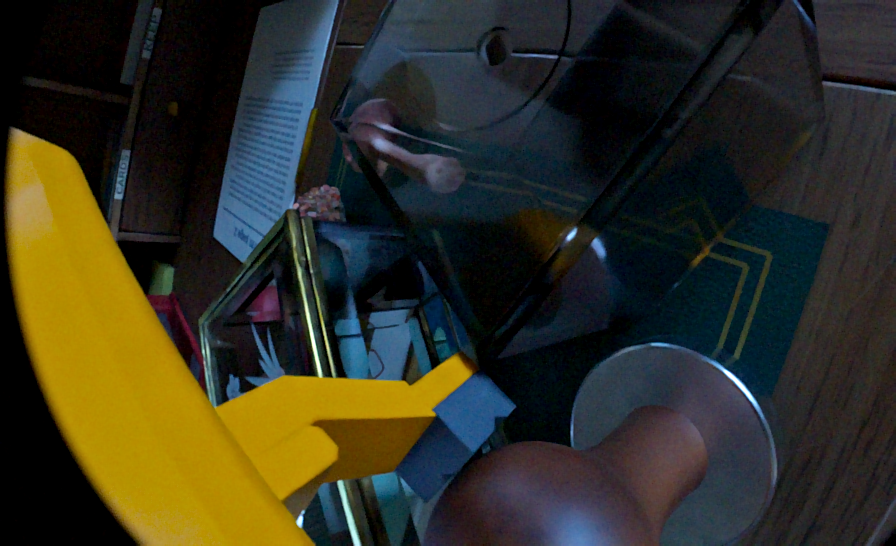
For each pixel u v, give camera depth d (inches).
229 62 16.10
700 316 4.92
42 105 16.95
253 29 14.84
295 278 5.25
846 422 3.92
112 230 15.74
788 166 4.54
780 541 4.08
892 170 3.93
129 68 15.40
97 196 19.91
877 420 3.75
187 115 16.95
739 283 4.71
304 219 5.72
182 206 17.64
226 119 15.45
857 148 4.14
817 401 4.11
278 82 12.69
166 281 17.94
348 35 10.45
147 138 16.02
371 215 9.00
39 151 2.01
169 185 17.06
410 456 2.83
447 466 2.69
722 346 4.74
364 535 4.09
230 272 13.64
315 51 11.39
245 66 14.84
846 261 4.11
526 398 6.24
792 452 4.18
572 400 5.79
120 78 15.34
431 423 2.70
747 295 4.64
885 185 3.96
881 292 3.89
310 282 5.27
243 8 15.94
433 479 2.76
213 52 17.08
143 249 22.18
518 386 6.34
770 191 4.63
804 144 4.46
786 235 4.47
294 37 12.37
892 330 3.79
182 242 17.60
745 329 4.61
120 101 15.56
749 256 4.68
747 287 4.65
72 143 18.49
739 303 4.69
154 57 15.49
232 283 6.53
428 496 2.81
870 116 4.09
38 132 17.08
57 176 2.01
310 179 10.81
